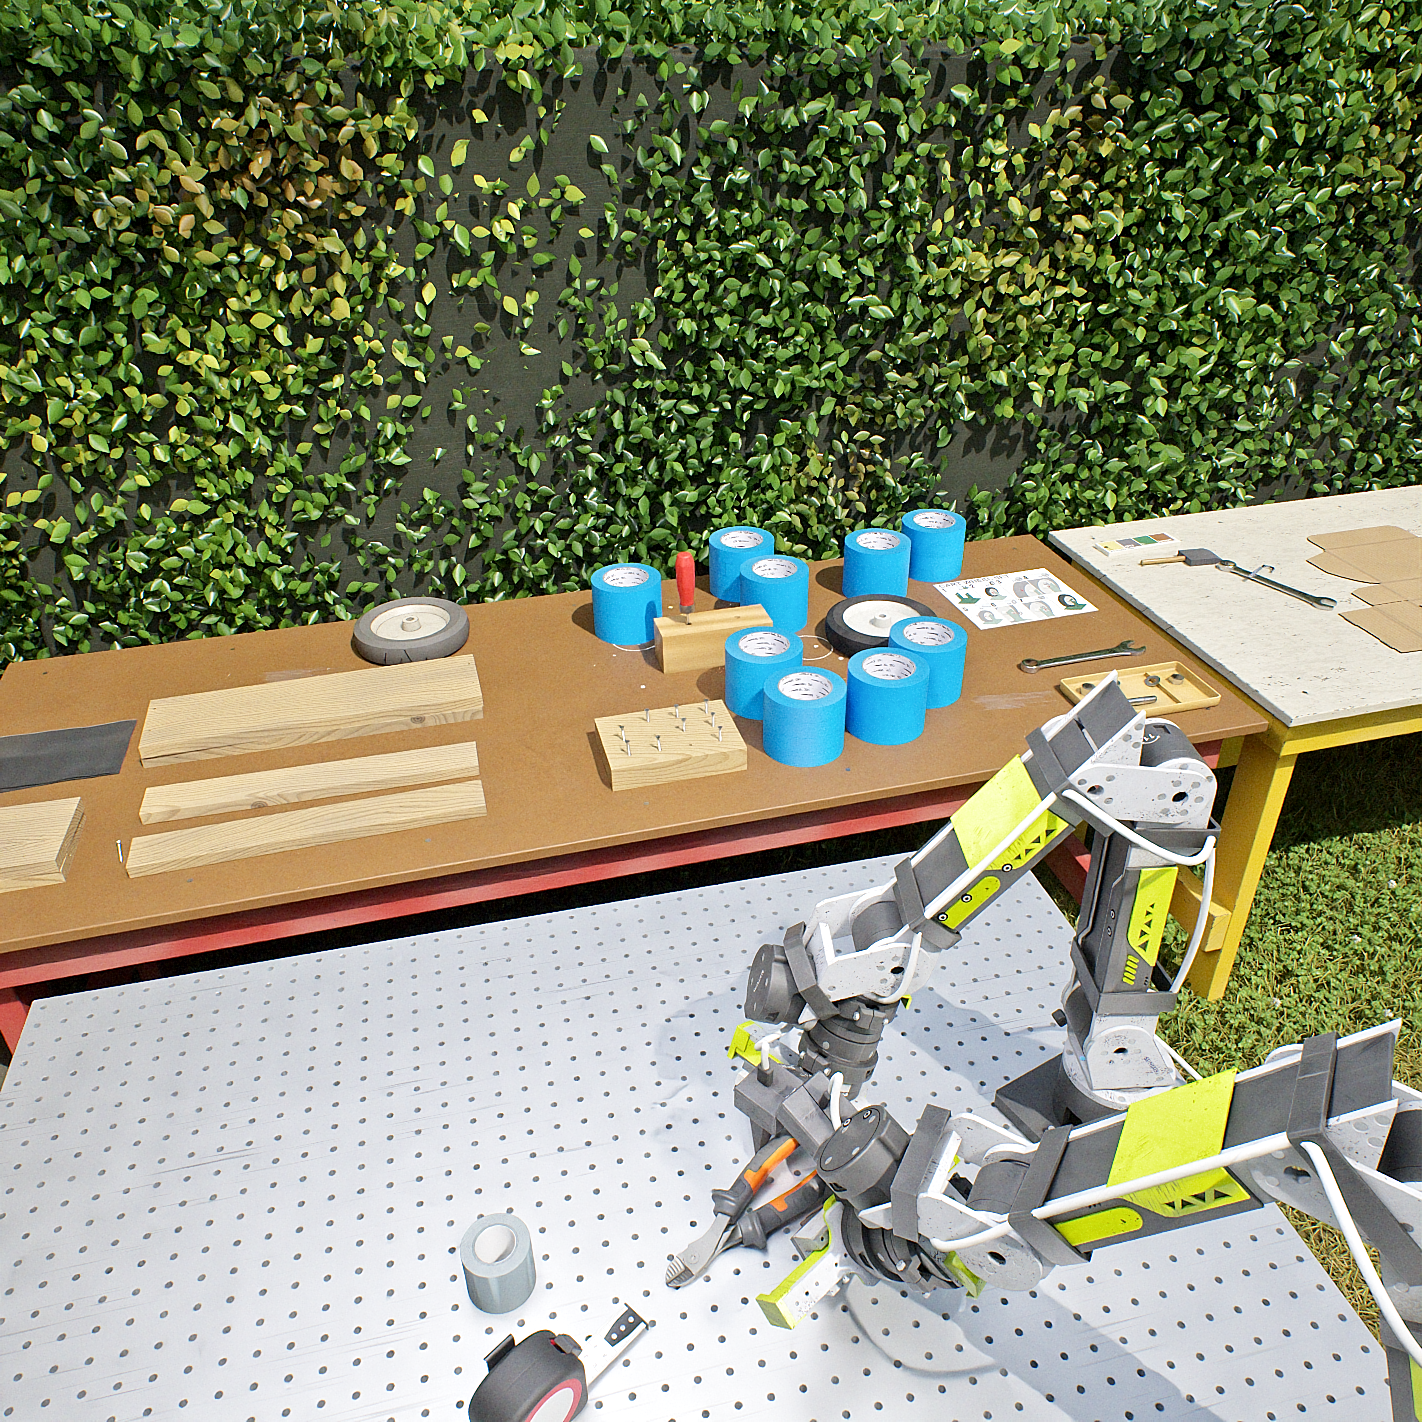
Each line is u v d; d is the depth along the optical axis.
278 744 1.738
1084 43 2.005
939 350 2.216
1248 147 2.176
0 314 1.760
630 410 2.107
